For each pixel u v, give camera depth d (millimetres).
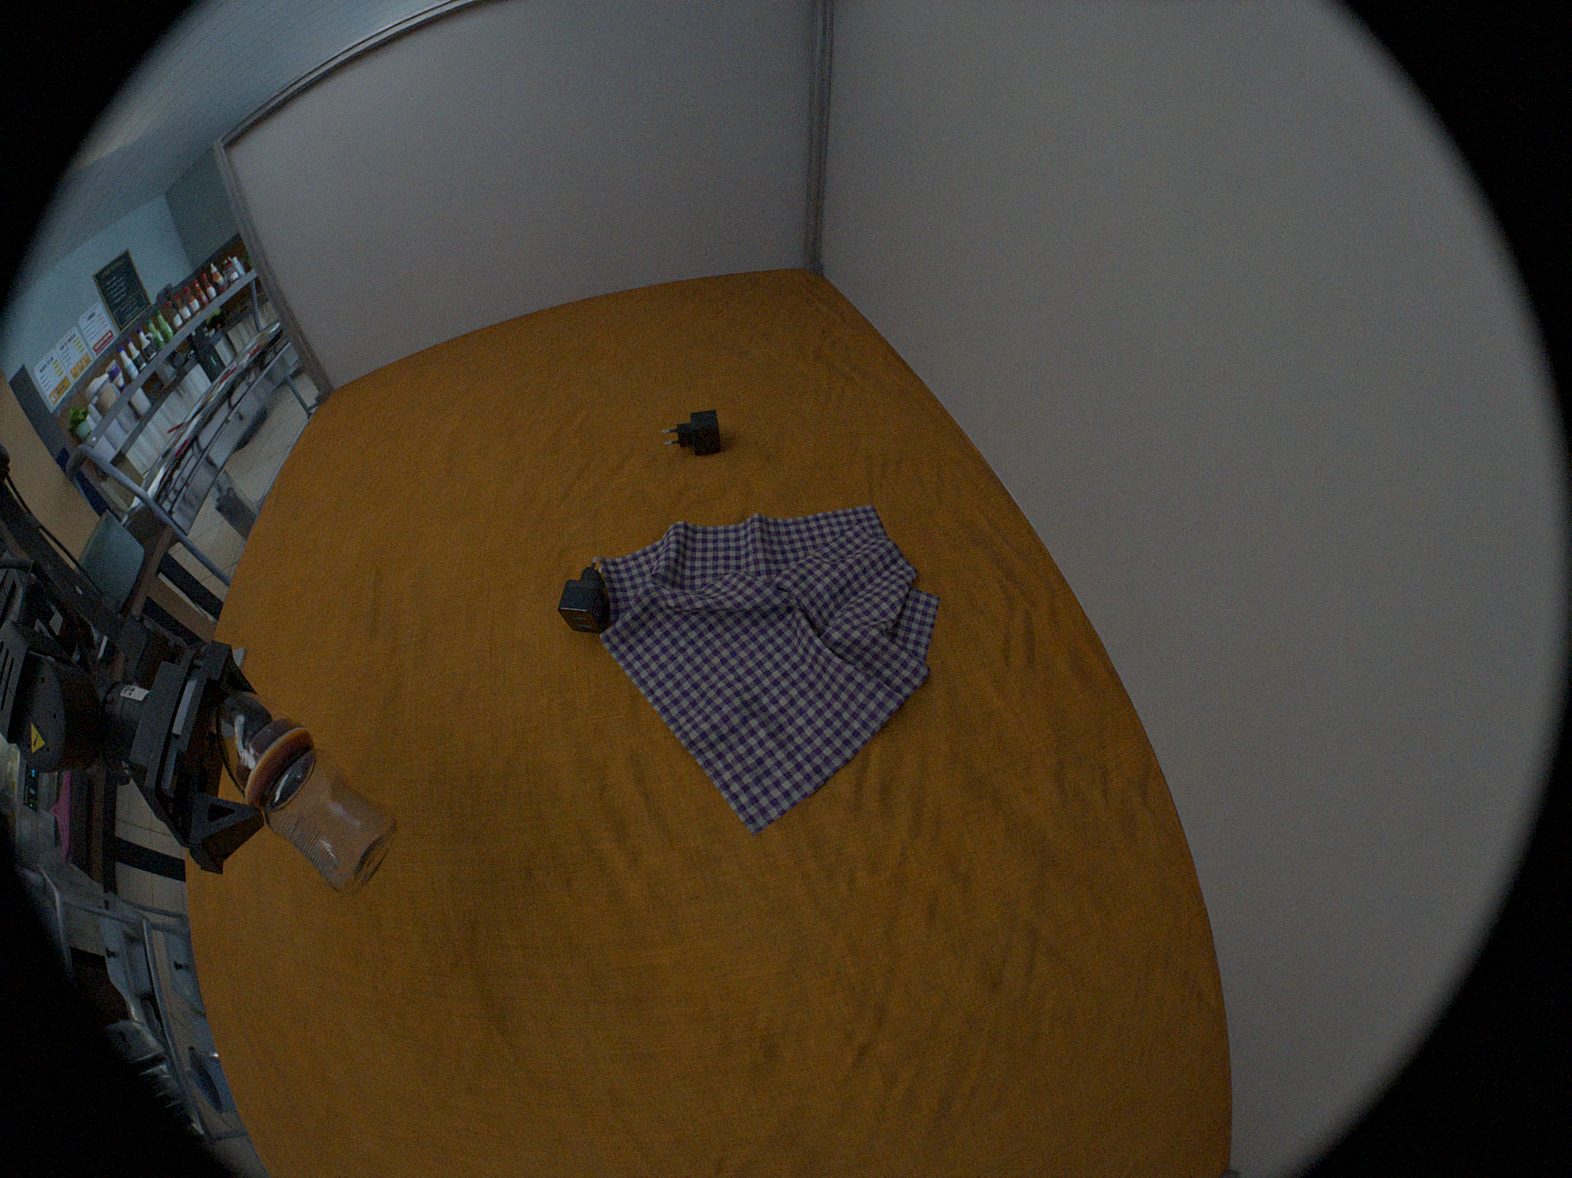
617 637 415
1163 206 202
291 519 528
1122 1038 186
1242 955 174
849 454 573
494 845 312
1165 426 292
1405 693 86
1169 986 205
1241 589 243
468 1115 145
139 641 183
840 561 461
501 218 659
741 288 875
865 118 530
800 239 890
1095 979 232
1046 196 314
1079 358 367
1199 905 247
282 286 506
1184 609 307
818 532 500
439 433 621
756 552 468
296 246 461
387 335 745
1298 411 162
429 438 615
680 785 355
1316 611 171
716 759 367
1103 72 164
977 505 529
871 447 581
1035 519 504
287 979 167
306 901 234
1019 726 378
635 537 497
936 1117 176
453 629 428
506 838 317
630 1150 156
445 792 333
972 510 524
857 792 352
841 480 546
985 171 372
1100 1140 112
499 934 267
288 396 2456
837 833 333
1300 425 163
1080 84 194
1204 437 254
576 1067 204
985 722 382
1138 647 370
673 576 446
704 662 416
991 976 253
